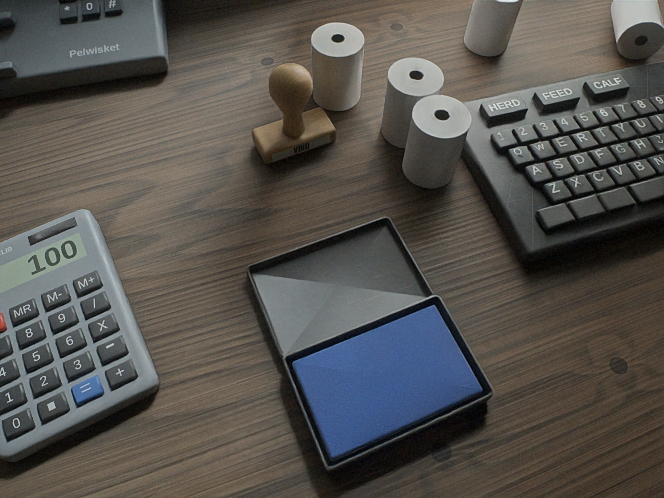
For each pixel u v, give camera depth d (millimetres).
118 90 452
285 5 514
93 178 402
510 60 477
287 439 306
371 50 481
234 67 467
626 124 410
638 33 459
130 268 363
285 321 341
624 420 313
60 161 411
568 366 330
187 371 326
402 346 322
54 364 312
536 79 465
